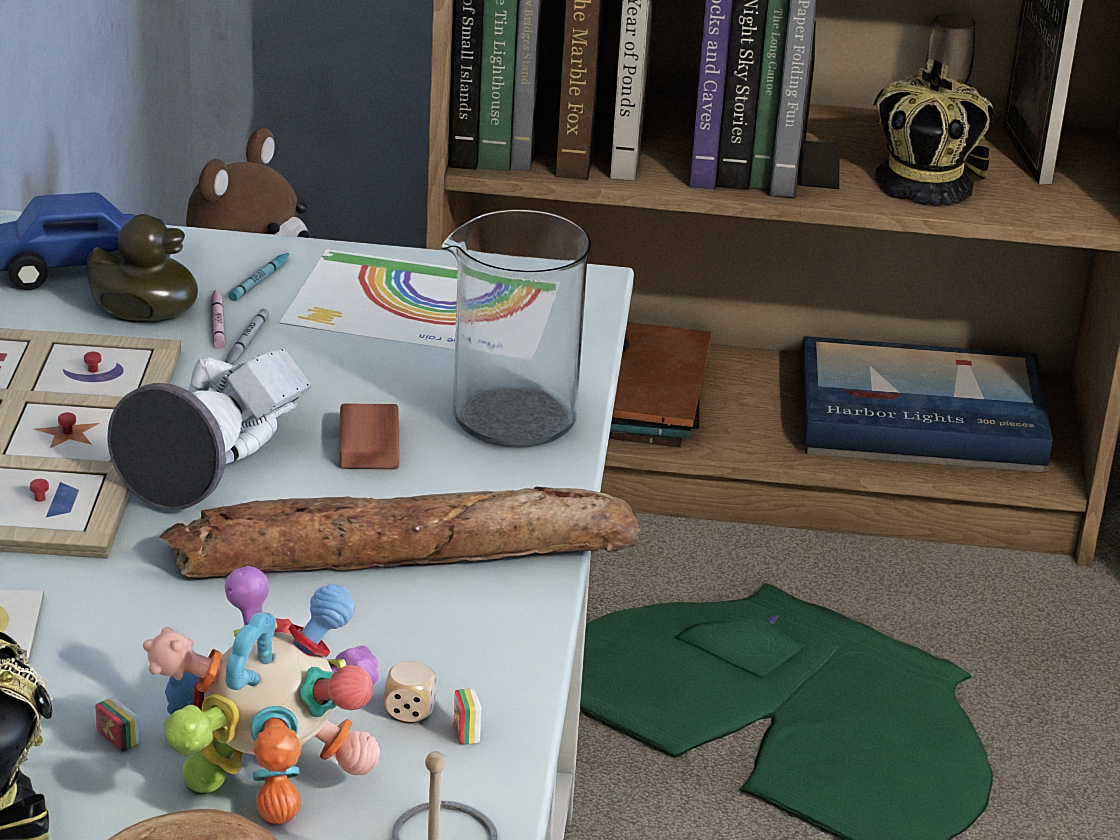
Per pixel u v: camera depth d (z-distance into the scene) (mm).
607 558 2913
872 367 3052
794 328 3157
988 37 2935
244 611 1548
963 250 3079
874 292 3120
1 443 1880
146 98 2868
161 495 1823
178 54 3010
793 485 2957
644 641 2764
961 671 2747
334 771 1589
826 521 2978
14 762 1469
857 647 2770
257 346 2047
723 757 2610
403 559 1778
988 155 2810
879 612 2849
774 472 2931
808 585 2888
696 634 2764
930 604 2868
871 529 2977
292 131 3112
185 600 1739
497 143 2778
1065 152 2916
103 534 1783
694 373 3032
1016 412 2977
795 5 2656
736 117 2740
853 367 3050
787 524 2986
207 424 1789
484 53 2725
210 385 1905
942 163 2763
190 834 1411
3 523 1791
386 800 1568
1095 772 2621
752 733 2647
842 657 2754
